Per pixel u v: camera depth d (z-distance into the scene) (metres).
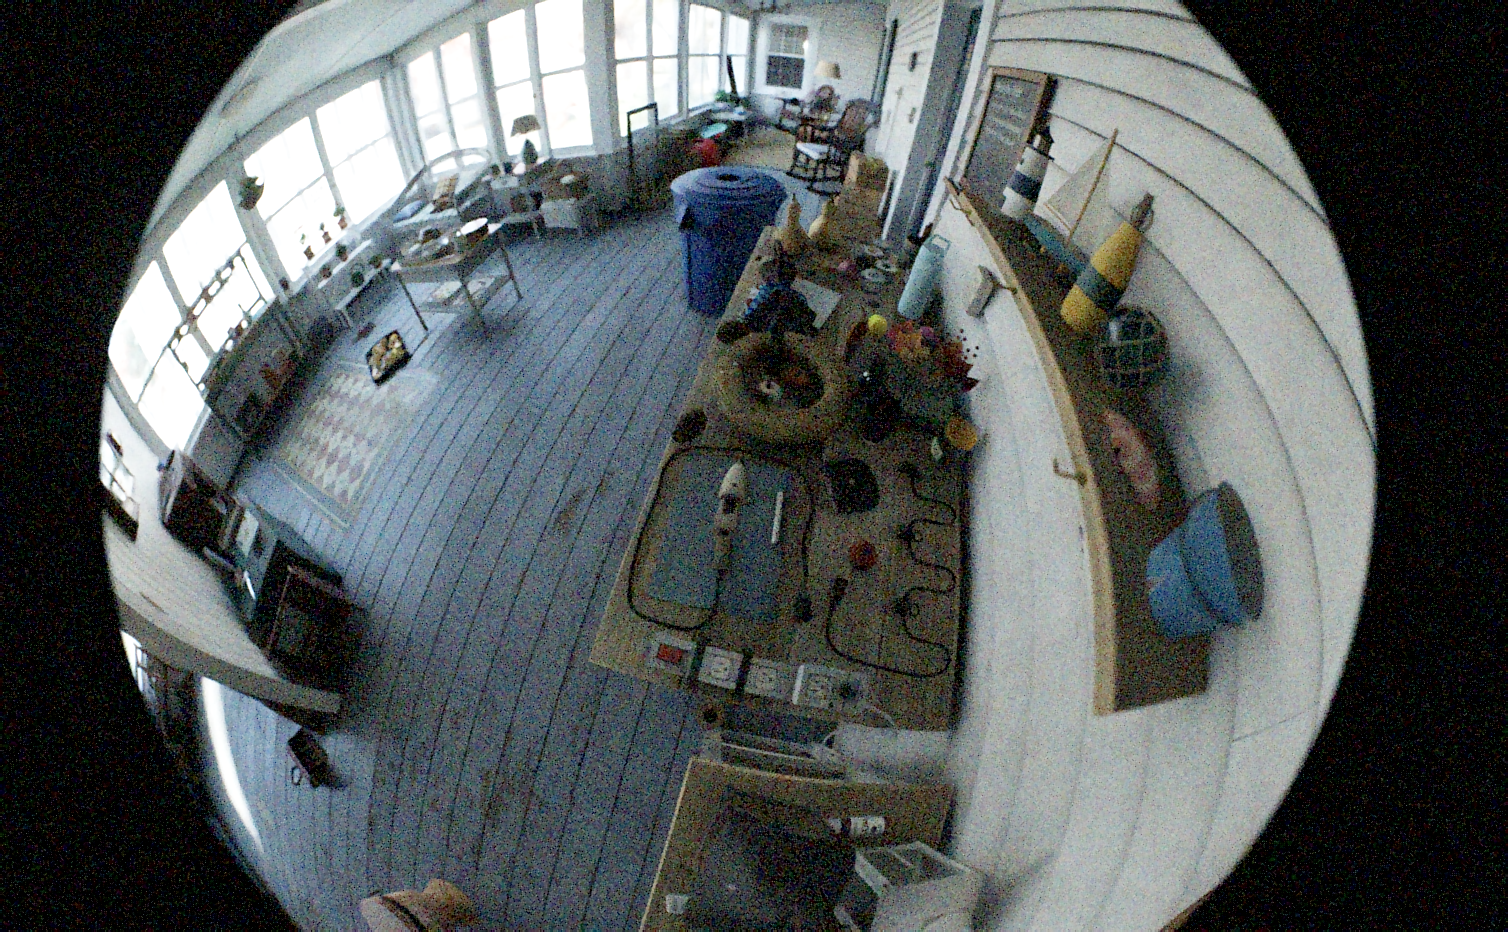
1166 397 0.269
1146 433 0.260
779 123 4.887
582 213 2.510
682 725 1.134
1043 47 0.333
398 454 1.590
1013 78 0.484
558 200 2.393
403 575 1.282
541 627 1.262
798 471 0.765
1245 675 0.081
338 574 1.192
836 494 0.726
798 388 0.862
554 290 2.295
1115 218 0.327
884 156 2.579
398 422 1.693
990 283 0.750
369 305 2.352
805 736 1.125
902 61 2.004
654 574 0.648
